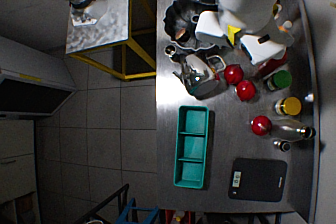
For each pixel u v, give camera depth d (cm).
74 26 88.0
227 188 66.2
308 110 55.0
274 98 64.1
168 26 70.7
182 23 73.3
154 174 160.0
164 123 73.1
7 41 118.8
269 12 22.3
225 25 26.8
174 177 65.1
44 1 104.5
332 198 43.7
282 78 54.7
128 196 164.5
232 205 65.3
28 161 173.7
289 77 54.1
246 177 63.2
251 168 63.0
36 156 192.9
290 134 45.4
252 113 65.8
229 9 21.5
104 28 83.3
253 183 62.5
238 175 63.9
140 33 156.2
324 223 45.6
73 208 178.7
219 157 67.7
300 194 57.4
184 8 70.9
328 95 48.1
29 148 176.6
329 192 45.4
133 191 163.6
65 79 170.3
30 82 124.5
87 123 178.1
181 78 63.9
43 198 189.6
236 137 66.7
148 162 161.8
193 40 71.3
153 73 150.7
